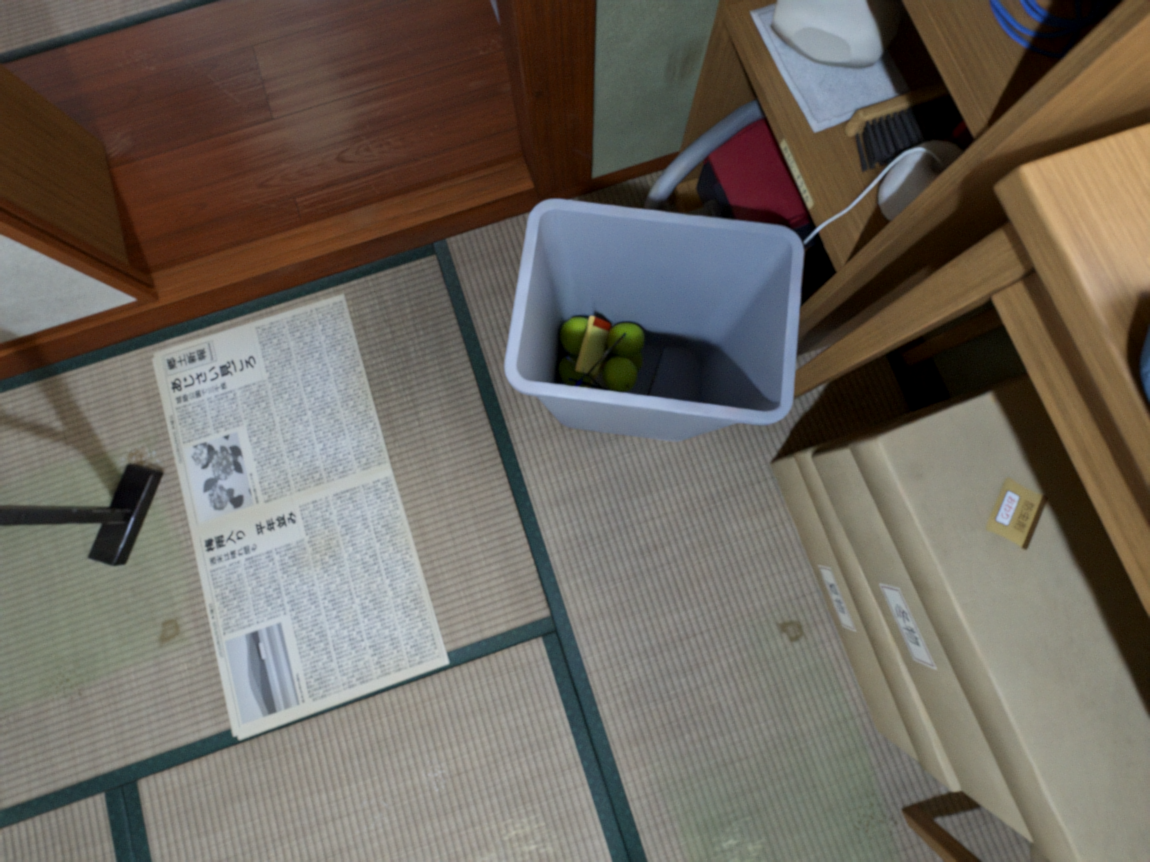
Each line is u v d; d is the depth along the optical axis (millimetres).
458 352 1073
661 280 802
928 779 939
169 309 1093
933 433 635
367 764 952
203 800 945
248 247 1110
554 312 889
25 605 1001
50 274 930
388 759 953
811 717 957
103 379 1071
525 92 843
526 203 1125
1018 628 598
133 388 1067
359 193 1132
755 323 753
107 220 1089
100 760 956
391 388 1062
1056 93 346
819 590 993
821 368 695
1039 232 341
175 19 1206
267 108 1167
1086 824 565
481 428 1048
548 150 991
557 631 987
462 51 1186
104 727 965
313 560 1005
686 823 931
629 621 987
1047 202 336
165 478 1037
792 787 939
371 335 1081
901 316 516
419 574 999
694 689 966
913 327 505
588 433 1044
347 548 1008
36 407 1062
